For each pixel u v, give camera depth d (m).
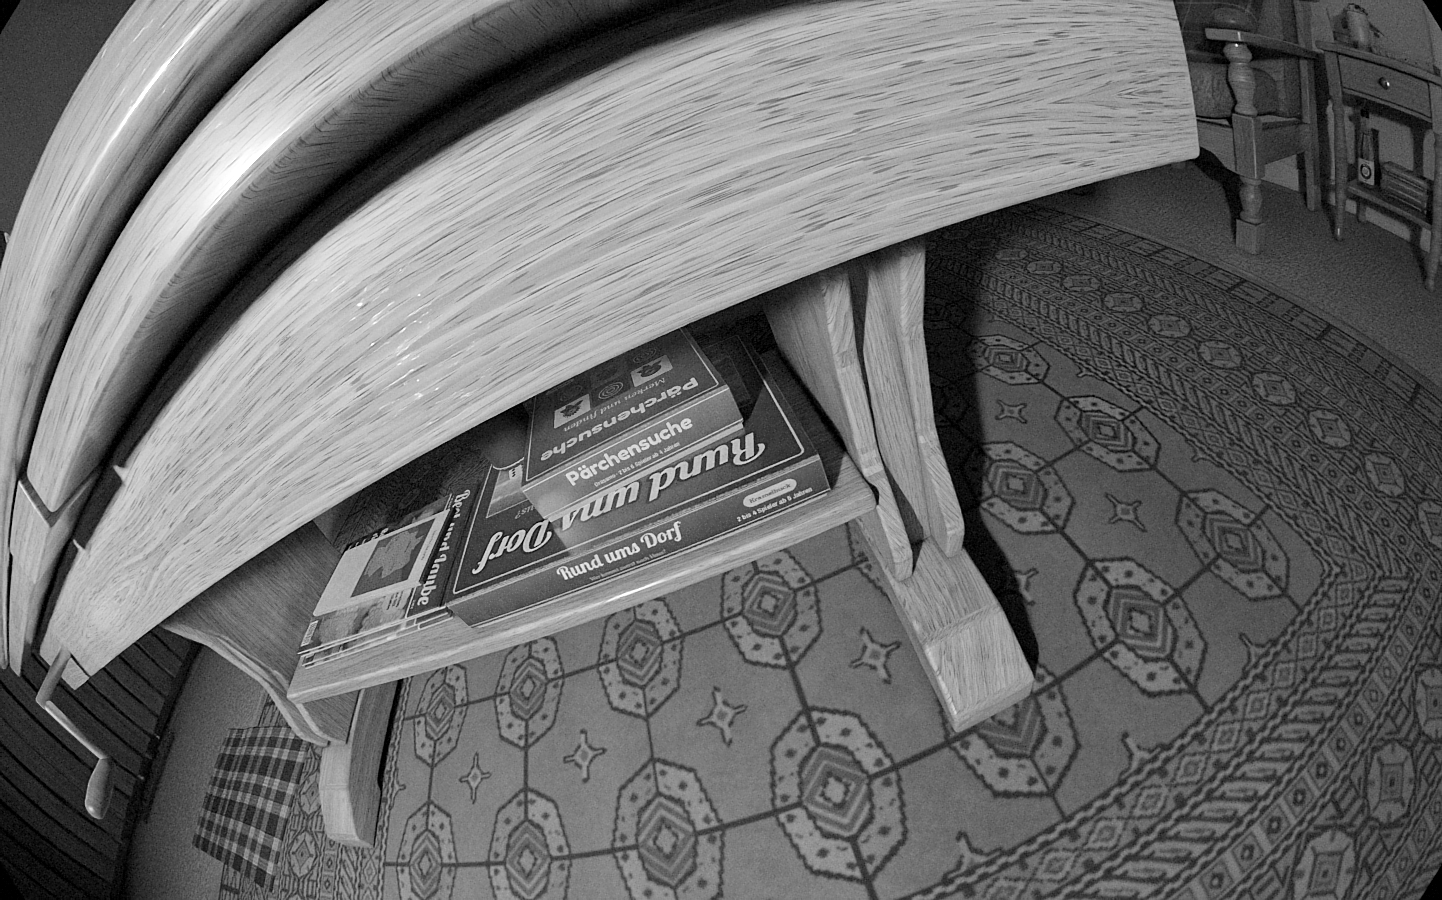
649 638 0.591
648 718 0.501
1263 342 0.504
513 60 0.081
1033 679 0.353
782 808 0.377
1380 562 0.202
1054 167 0.111
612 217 0.106
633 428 0.410
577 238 0.107
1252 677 0.251
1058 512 0.500
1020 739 0.342
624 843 0.388
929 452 0.397
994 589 0.469
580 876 0.365
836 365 0.337
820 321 0.321
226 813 0.480
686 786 0.424
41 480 0.058
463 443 1.326
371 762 0.508
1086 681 0.350
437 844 0.418
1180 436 0.484
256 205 0.062
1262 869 0.123
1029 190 0.115
